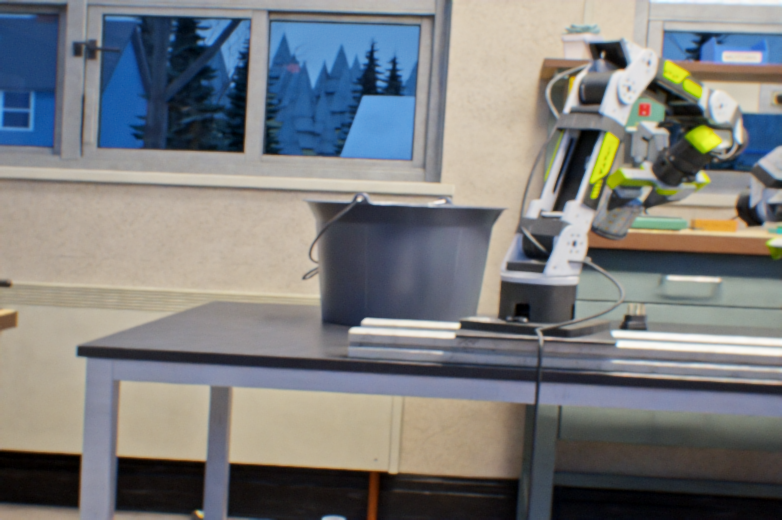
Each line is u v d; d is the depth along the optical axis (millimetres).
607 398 1548
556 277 1605
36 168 3233
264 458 2989
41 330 3010
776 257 1902
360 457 2970
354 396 2960
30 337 3013
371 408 2959
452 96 3004
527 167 3002
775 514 3000
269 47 3210
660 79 1729
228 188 3064
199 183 3047
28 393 3024
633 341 1658
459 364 1560
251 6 3158
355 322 1947
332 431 2971
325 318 2003
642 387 1533
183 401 2995
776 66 2667
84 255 3106
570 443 3042
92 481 1624
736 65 2674
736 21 3065
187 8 3177
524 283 1585
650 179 1923
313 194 3049
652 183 1940
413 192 3007
